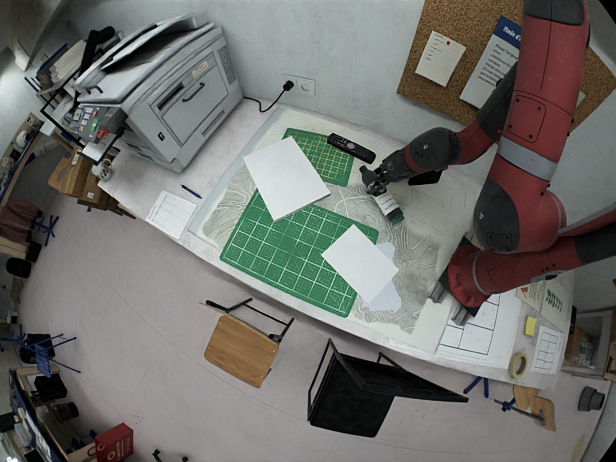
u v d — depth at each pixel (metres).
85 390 1.225
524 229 0.212
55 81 0.498
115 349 1.410
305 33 0.517
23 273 1.595
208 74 0.623
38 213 1.560
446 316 0.546
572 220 0.439
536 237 0.215
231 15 0.506
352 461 1.029
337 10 0.402
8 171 1.211
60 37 0.575
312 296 0.602
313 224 0.673
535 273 0.268
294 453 1.094
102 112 0.416
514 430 0.807
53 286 1.649
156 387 1.302
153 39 0.524
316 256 0.640
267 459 1.077
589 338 0.735
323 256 0.635
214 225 0.697
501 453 0.730
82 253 1.766
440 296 0.535
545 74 0.096
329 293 0.602
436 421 1.071
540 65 0.096
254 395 1.288
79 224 1.906
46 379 1.017
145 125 0.512
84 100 0.441
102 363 1.354
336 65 0.598
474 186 0.686
